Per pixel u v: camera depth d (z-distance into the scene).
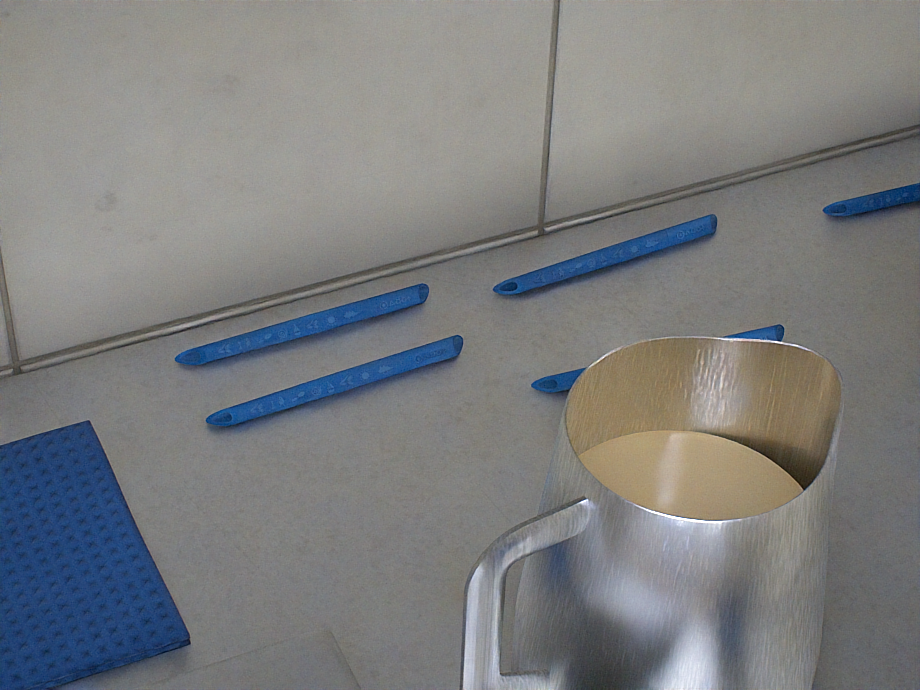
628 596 0.630
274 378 0.846
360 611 0.751
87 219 0.813
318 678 0.637
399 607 0.753
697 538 0.610
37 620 0.737
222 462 0.808
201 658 0.733
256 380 0.845
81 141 0.787
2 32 0.741
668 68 0.896
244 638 0.740
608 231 0.926
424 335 0.869
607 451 0.699
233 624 0.745
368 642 0.740
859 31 0.933
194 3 0.768
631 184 0.934
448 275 0.900
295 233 0.865
